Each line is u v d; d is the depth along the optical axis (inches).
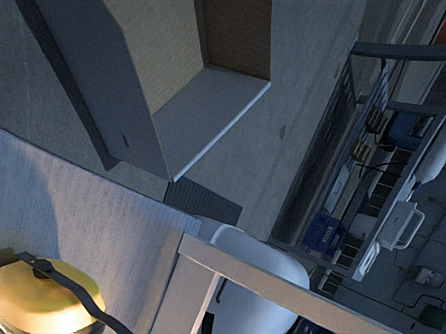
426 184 172.98
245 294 61.57
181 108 52.25
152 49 48.30
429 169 91.78
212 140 48.05
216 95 52.78
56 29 38.42
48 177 12.09
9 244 12.09
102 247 15.36
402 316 181.53
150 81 49.75
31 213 12.18
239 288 61.99
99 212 14.38
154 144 41.52
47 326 10.88
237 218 86.39
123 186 14.82
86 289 11.59
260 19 48.64
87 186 13.40
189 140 48.54
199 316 20.15
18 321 10.96
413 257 177.35
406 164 169.31
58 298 10.95
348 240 187.11
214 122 49.82
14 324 11.11
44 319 10.75
